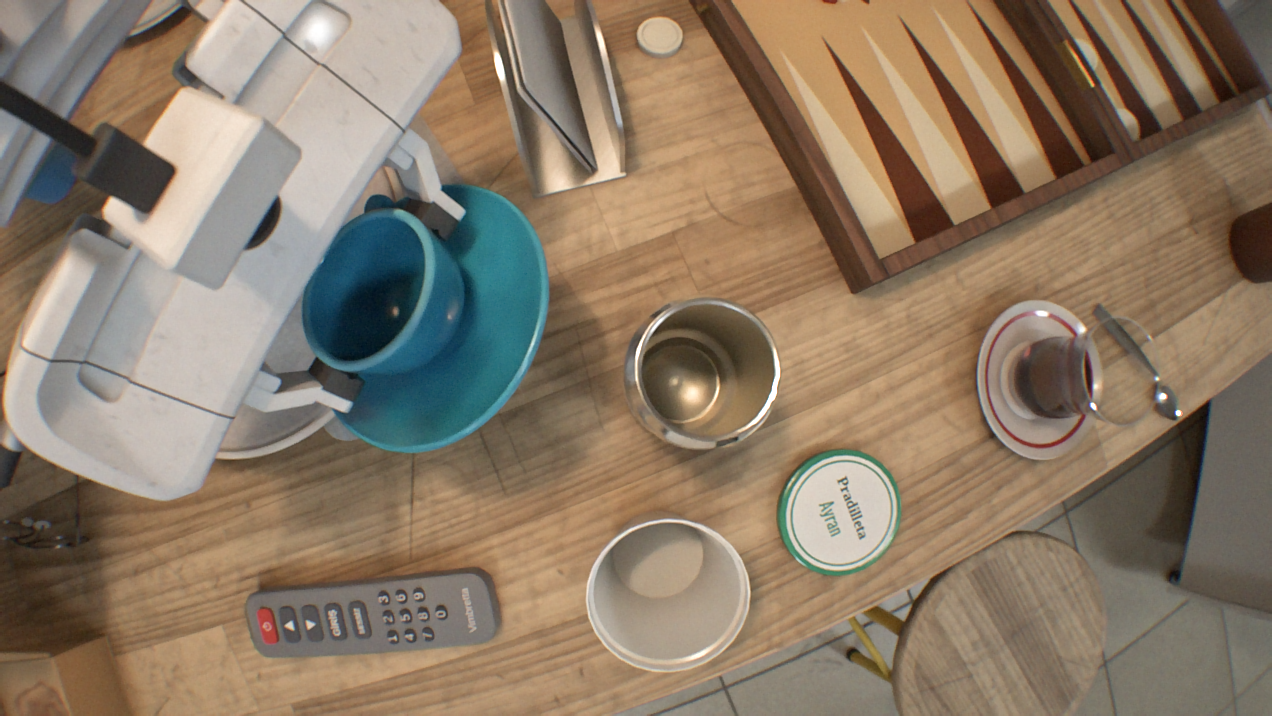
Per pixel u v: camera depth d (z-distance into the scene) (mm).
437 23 188
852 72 369
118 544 340
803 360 355
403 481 347
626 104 374
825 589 339
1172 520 1062
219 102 107
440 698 331
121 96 380
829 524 335
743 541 342
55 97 100
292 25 156
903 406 351
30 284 362
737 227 364
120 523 342
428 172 216
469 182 368
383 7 173
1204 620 1030
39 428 127
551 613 338
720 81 376
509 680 332
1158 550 1054
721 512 344
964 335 356
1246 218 348
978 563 620
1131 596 1043
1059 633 607
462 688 332
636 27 381
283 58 158
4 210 108
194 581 338
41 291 130
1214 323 357
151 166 97
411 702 330
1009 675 602
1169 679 1015
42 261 364
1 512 341
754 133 371
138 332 151
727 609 274
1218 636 1024
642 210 365
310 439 349
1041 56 362
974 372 353
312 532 343
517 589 339
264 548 341
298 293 186
